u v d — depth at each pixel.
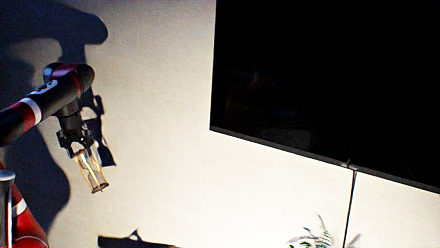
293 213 2.987
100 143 3.570
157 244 3.437
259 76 2.910
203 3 3.117
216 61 3.020
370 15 2.609
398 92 2.585
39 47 3.741
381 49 2.602
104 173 3.579
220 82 3.021
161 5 3.249
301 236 2.979
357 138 2.698
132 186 3.482
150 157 3.394
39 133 3.821
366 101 2.660
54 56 3.684
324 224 2.911
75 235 3.758
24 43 3.805
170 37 3.241
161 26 3.263
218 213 3.208
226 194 3.170
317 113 2.781
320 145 2.791
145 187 3.435
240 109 2.981
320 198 2.907
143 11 3.312
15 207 2.909
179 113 3.264
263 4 2.858
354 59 2.667
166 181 3.356
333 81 2.726
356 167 2.715
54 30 3.662
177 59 3.234
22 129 2.774
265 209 3.064
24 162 3.921
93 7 3.488
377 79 2.625
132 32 3.365
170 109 3.291
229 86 2.998
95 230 3.667
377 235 2.783
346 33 2.672
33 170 3.886
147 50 3.326
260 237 3.095
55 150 3.765
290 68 2.825
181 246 3.353
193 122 3.225
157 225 3.422
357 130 2.694
